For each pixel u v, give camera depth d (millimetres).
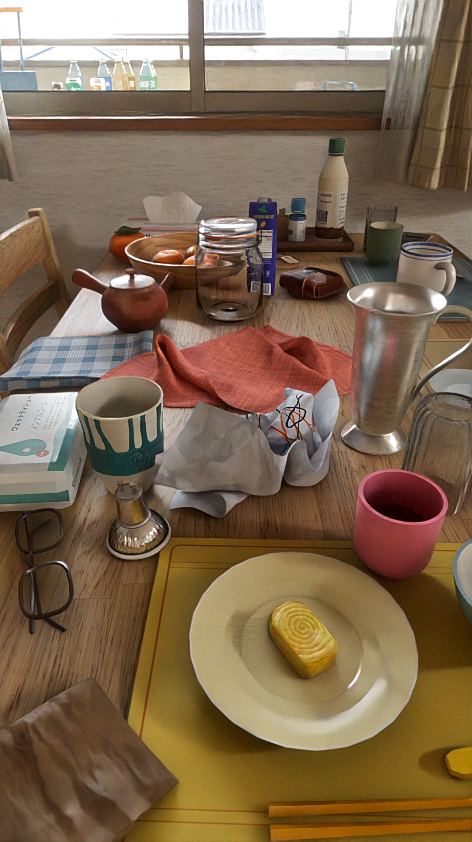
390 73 1263
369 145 1382
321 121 1333
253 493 517
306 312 951
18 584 422
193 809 305
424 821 297
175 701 357
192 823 299
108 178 1421
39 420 558
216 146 1382
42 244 1198
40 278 1561
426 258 897
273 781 317
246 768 323
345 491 543
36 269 1547
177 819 301
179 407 681
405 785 315
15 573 455
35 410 575
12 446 519
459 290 1035
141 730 342
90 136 1368
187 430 519
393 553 411
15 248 1082
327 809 301
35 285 1572
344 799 309
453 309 518
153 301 844
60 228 1487
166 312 952
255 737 338
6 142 1307
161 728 343
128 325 850
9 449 515
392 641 380
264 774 320
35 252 1171
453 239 1508
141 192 1439
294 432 518
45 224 1198
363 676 364
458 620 410
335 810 301
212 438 508
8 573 455
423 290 559
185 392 710
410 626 384
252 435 497
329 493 541
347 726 329
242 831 296
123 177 1419
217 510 515
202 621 390
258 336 813
